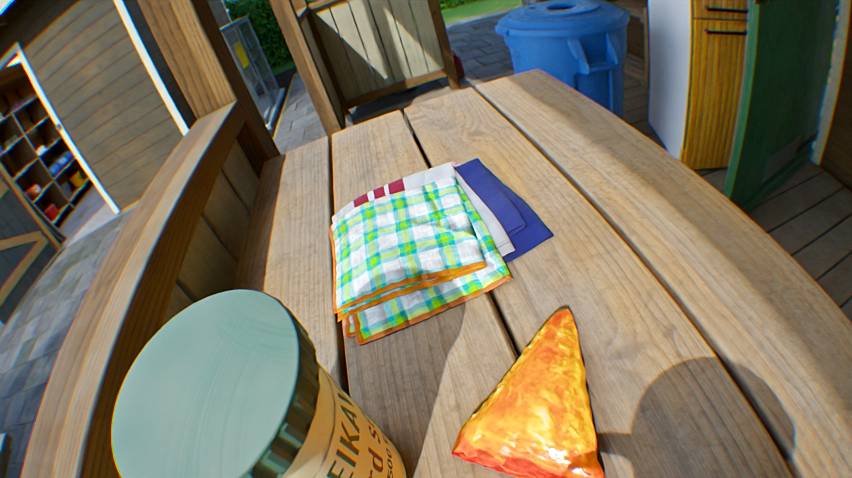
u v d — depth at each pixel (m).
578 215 0.352
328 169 0.552
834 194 1.221
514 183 0.412
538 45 1.393
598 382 0.235
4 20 1.672
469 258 0.330
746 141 1.036
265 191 0.557
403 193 0.397
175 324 0.159
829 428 0.148
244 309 0.154
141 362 0.146
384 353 0.297
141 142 2.918
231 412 0.118
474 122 0.539
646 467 0.186
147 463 0.107
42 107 3.874
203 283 0.420
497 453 0.207
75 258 2.911
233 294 0.163
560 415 0.203
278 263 0.417
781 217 1.251
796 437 0.157
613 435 0.207
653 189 0.349
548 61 1.420
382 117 0.637
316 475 0.134
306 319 0.345
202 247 0.442
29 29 1.884
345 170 0.530
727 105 1.319
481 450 0.213
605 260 0.306
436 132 0.544
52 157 4.393
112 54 2.363
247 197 0.633
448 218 0.357
